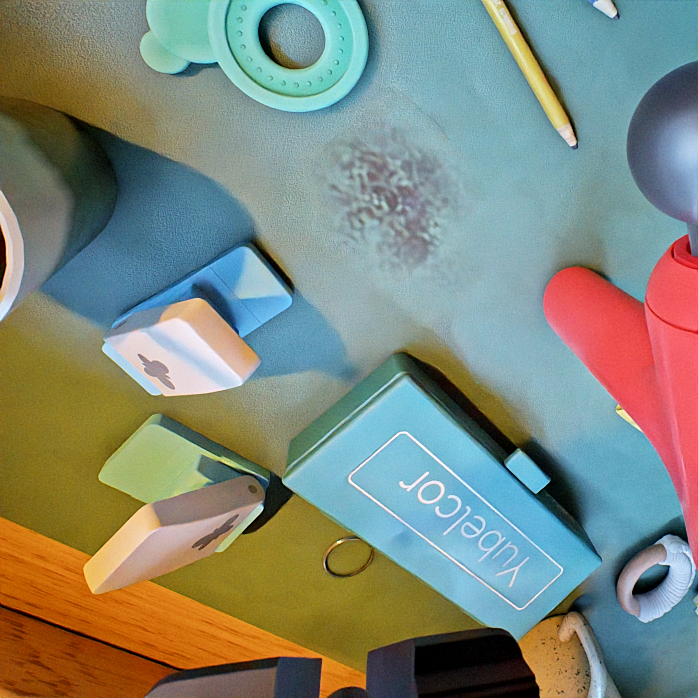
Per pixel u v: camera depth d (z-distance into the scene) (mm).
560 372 368
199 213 264
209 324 216
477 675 131
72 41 229
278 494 320
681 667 517
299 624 351
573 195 333
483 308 333
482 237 320
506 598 362
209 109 253
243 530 291
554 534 361
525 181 319
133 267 260
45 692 269
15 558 279
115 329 244
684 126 141
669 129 143
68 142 213
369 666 178
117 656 307
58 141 206
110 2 229
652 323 178
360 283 302
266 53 255
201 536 260
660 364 183
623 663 484
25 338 253
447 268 317
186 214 262
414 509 316
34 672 271
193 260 269
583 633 382
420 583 377
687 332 163
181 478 279
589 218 342
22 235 161
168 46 233
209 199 263
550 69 305
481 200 313
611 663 478
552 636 414
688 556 449
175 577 312
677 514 452
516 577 360
